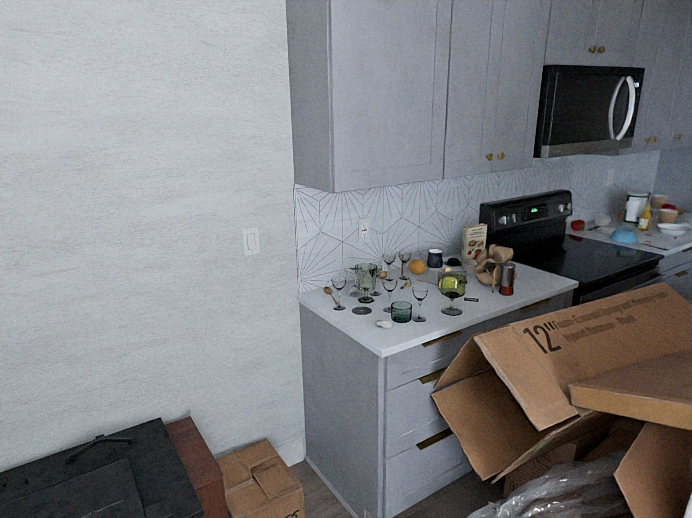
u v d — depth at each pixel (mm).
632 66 2633
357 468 2022
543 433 1862
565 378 1597
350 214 2244
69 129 1555
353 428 1987
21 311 1610
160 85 1668
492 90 2094
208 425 2115
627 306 1965
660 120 2946
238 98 1826
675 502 1418
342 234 2247
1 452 1687
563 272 2407
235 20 1750
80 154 1589
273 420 2306
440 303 2060
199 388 2045
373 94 1772
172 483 1599
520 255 2683
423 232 2534
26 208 1545
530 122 2286
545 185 3012
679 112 3034
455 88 1975
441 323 1873
